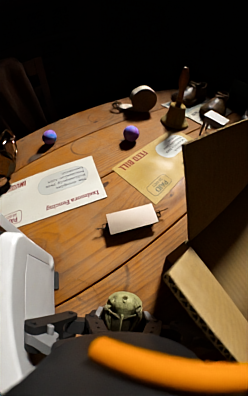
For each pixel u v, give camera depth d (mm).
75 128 374
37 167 289
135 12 1767
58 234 207
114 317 118
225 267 173
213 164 108
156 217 211
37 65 429
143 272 180
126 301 126
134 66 2504
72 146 327
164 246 201
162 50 2488
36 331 55
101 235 209
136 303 127
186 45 2967
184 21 2364
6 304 59
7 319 53
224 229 208
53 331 63
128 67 2458
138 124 383
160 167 287
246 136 130
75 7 1337
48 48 1611
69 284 166
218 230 208
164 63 2808
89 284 168
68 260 185
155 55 2524
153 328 80
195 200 109
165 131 367
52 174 275
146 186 261
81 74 2298
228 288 154
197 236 204
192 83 455
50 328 63
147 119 402
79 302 152
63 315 90
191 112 434
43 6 1032
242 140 126
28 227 210
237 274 164
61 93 2160
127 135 313
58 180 266
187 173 95
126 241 205
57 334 65
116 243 203
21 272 88
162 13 1898
